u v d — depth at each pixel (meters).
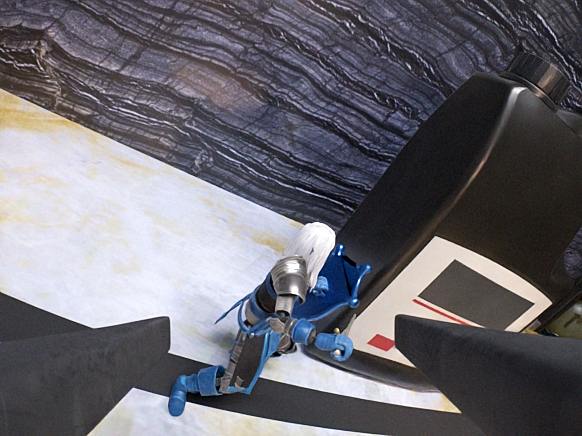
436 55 0.379
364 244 0.284
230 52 0.365
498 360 0.053
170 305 0.265
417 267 0.237
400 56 0.378
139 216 0.328
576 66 0.388
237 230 0.402
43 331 0.189
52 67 0.352
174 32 0.348
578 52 0.377
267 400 0.241
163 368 0.219
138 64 0.363
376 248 0.264
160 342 0.095
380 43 0.369
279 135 0.425
